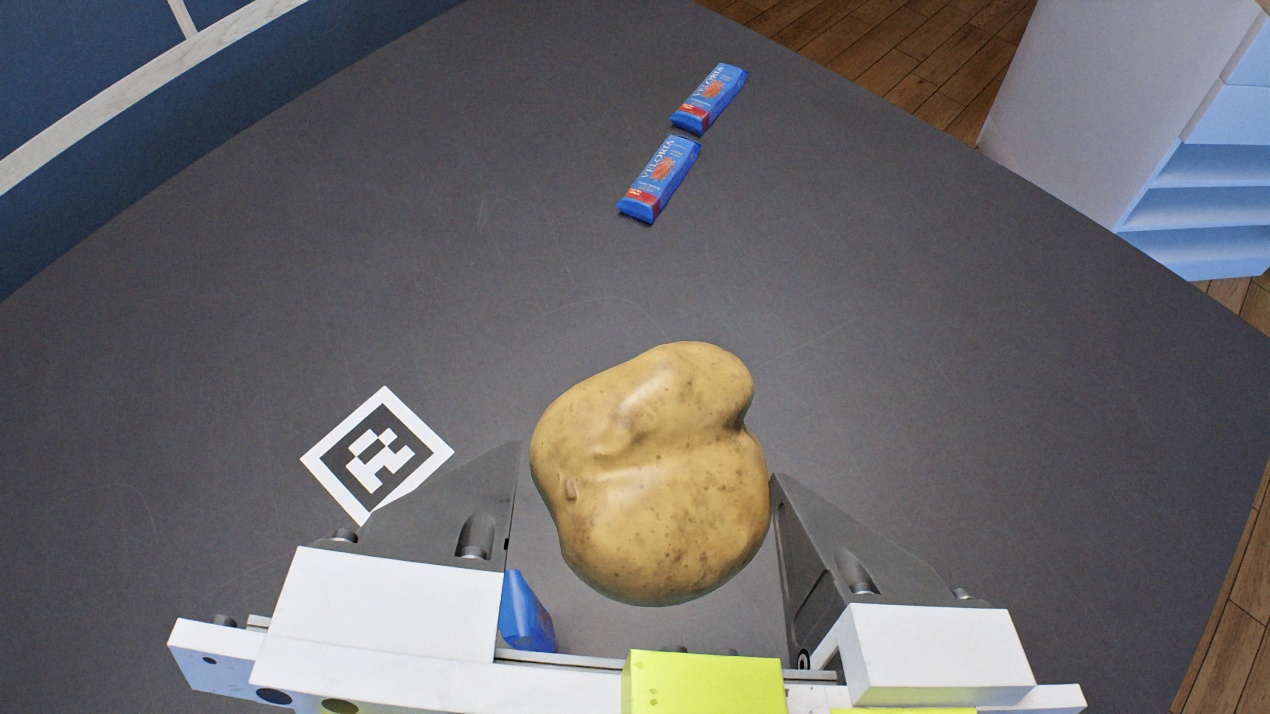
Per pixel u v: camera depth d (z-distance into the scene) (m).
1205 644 1.311
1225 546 0.520
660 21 0.883
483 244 0.679
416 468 0.555
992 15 2.516
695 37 0.864
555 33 0.867
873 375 0.606
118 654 0.466
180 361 0.605
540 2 0.907
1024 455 0.567
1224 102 1.195
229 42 0.914
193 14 0.847
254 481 0.546
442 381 0.598
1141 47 1.360
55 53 0.730
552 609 0.500
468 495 0.171
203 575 0.503
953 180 0.736
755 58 0.843
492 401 0.589
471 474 0.181
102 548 0.509
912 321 0.637
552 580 0.511
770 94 0.805
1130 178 1.464
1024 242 0.692
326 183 0.725
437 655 0.126
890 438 0.575
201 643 0.125
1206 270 1.799
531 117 0.779
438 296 0.646
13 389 0.585
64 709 0.440
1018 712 0.152
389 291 0.649
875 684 0.140
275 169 0.737
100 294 0.646
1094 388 0.601
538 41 0.858
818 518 0.193
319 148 0.754
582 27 0.874
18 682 0.447
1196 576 0.508
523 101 0.794
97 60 0.779
